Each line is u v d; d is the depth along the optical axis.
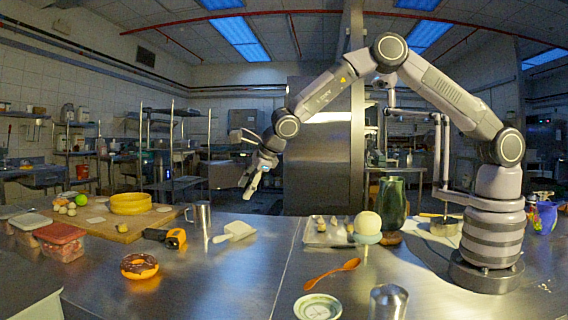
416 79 0.496
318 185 2.323
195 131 6.170
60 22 2.036
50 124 2.176
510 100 3.499
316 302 0.451
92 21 2.677
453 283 0.499
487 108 0.476
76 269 0.412
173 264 0.564
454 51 4.762
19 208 0.500
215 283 0.507
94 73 2.929
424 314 0.401
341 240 0.812
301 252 0.720
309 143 2.320
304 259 0.673
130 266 0.448
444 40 4.265
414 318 0.393
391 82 0.899
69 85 2.458
